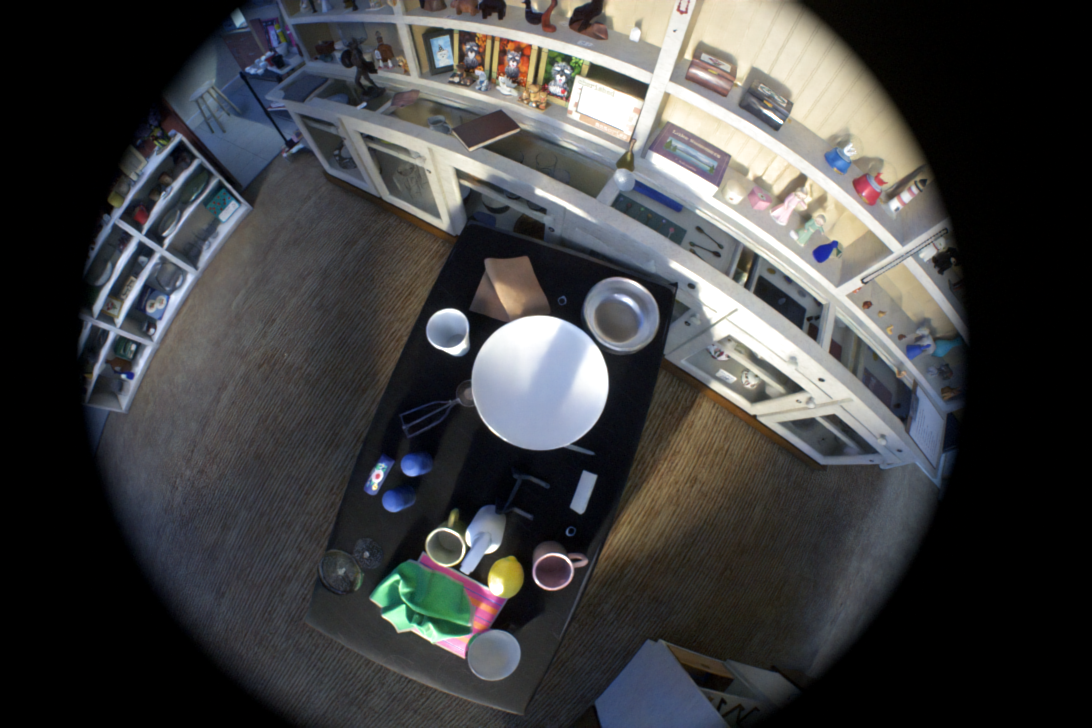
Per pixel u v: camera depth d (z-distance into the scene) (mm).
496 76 988
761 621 1165
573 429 652
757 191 843
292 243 1758
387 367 1547
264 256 1739
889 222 546
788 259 856
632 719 821
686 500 1374
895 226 545
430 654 595
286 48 1121
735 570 1263
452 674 578
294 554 1278
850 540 1249
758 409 1293
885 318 776
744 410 1393
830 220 802
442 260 1705
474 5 710
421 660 587
